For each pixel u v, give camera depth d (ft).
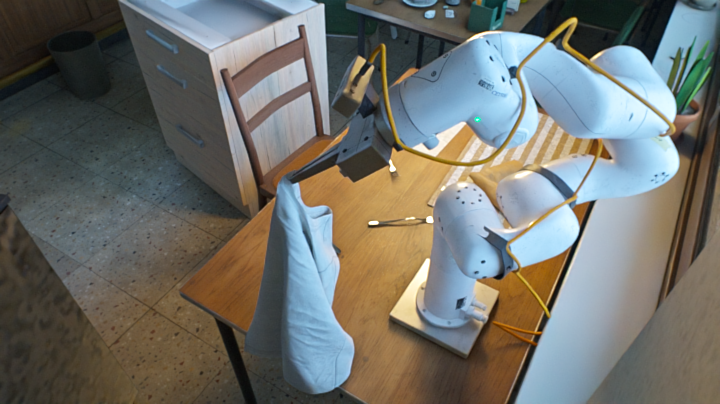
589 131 2.171
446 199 2.800
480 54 1.682
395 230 4.039
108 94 9.662
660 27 11.850
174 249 7.029
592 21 8.839
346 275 3.724
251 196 7.153
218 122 6.231
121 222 7.370
